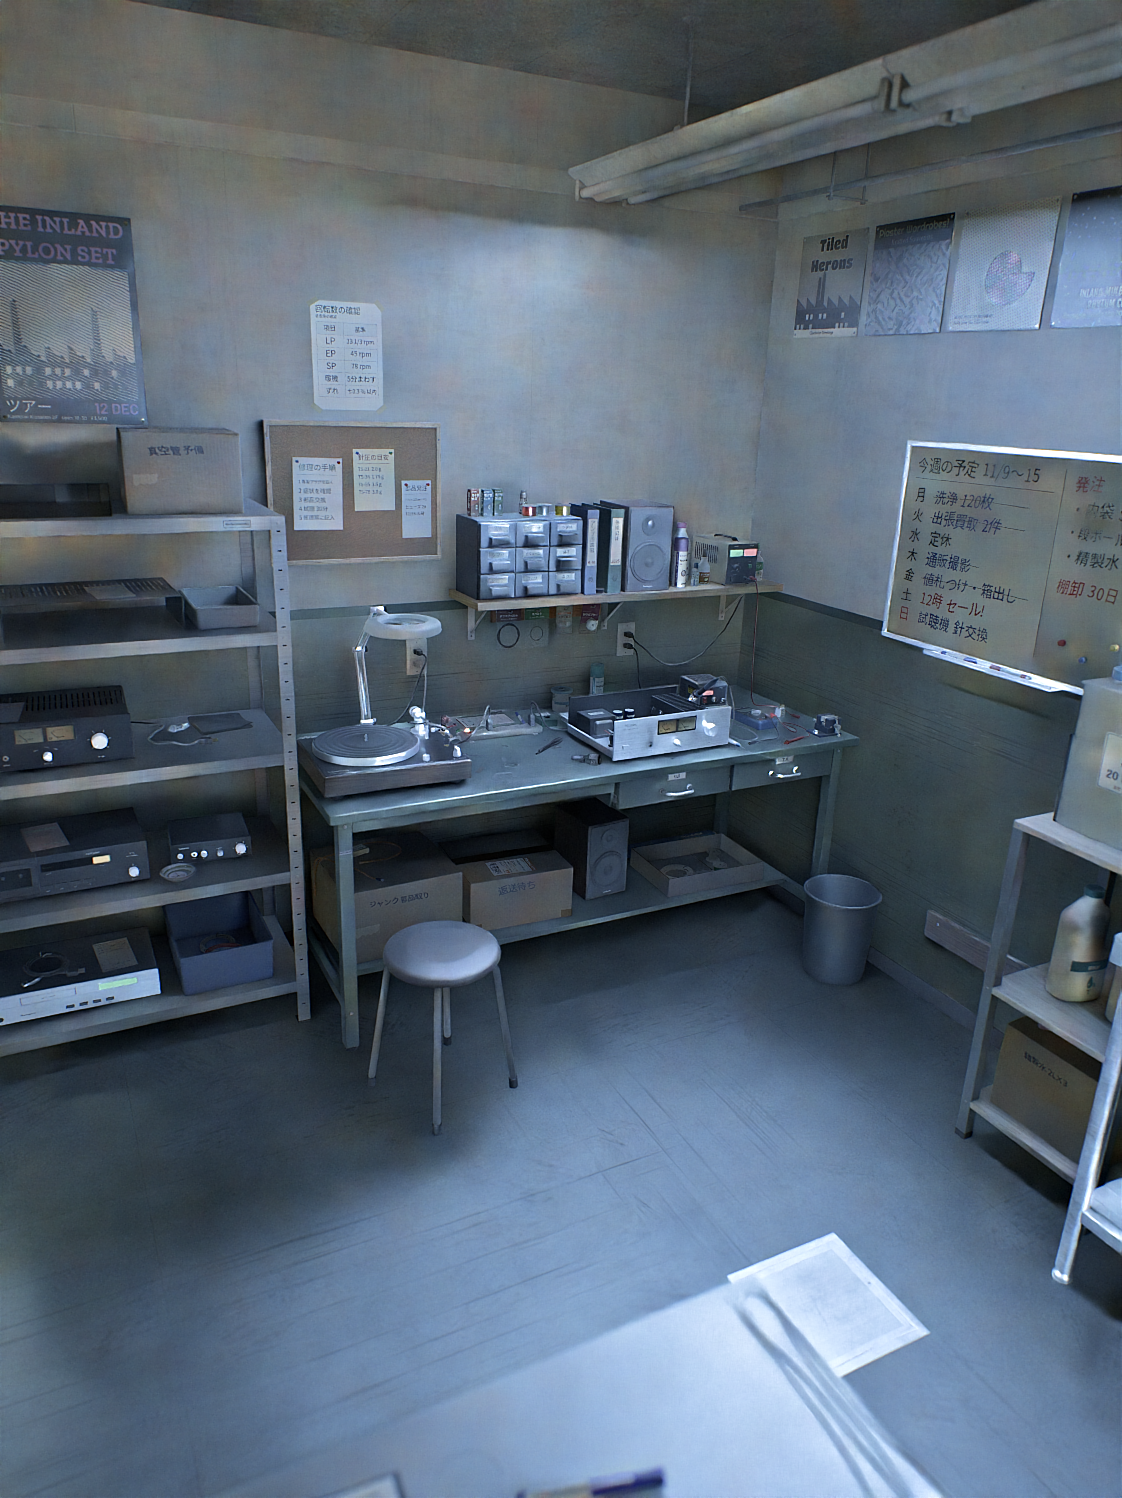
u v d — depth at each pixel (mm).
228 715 3142
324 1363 2059
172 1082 2863
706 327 3566
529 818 3854
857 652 3476
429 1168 2581
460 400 3259
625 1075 2958
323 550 3188
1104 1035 2414
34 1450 1874
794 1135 2741
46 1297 2184
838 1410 1070
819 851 3649
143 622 2812
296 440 3054
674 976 3469
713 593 3600
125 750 2749
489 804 2978
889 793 3422
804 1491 990
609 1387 1086
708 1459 1016
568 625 3620
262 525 2661
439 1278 2264
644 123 3253
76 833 2892
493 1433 1034
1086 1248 2406
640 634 3827
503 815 3799
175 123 2678
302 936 3067
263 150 2786
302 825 3456
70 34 2546
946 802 3207
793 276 3536
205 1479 1834
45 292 2683
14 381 2711
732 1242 2388
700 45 2758
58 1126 2680
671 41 2734
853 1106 2861
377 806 2793
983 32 1714
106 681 3040
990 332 2864
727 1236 2404
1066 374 2675
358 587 3294
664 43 2752
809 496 3595
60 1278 2231
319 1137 2674
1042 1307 2244
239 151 2763
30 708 2747
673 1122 2774
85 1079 2862
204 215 2792
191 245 2799
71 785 2645
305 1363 2057
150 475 2574
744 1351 1133
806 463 3589
